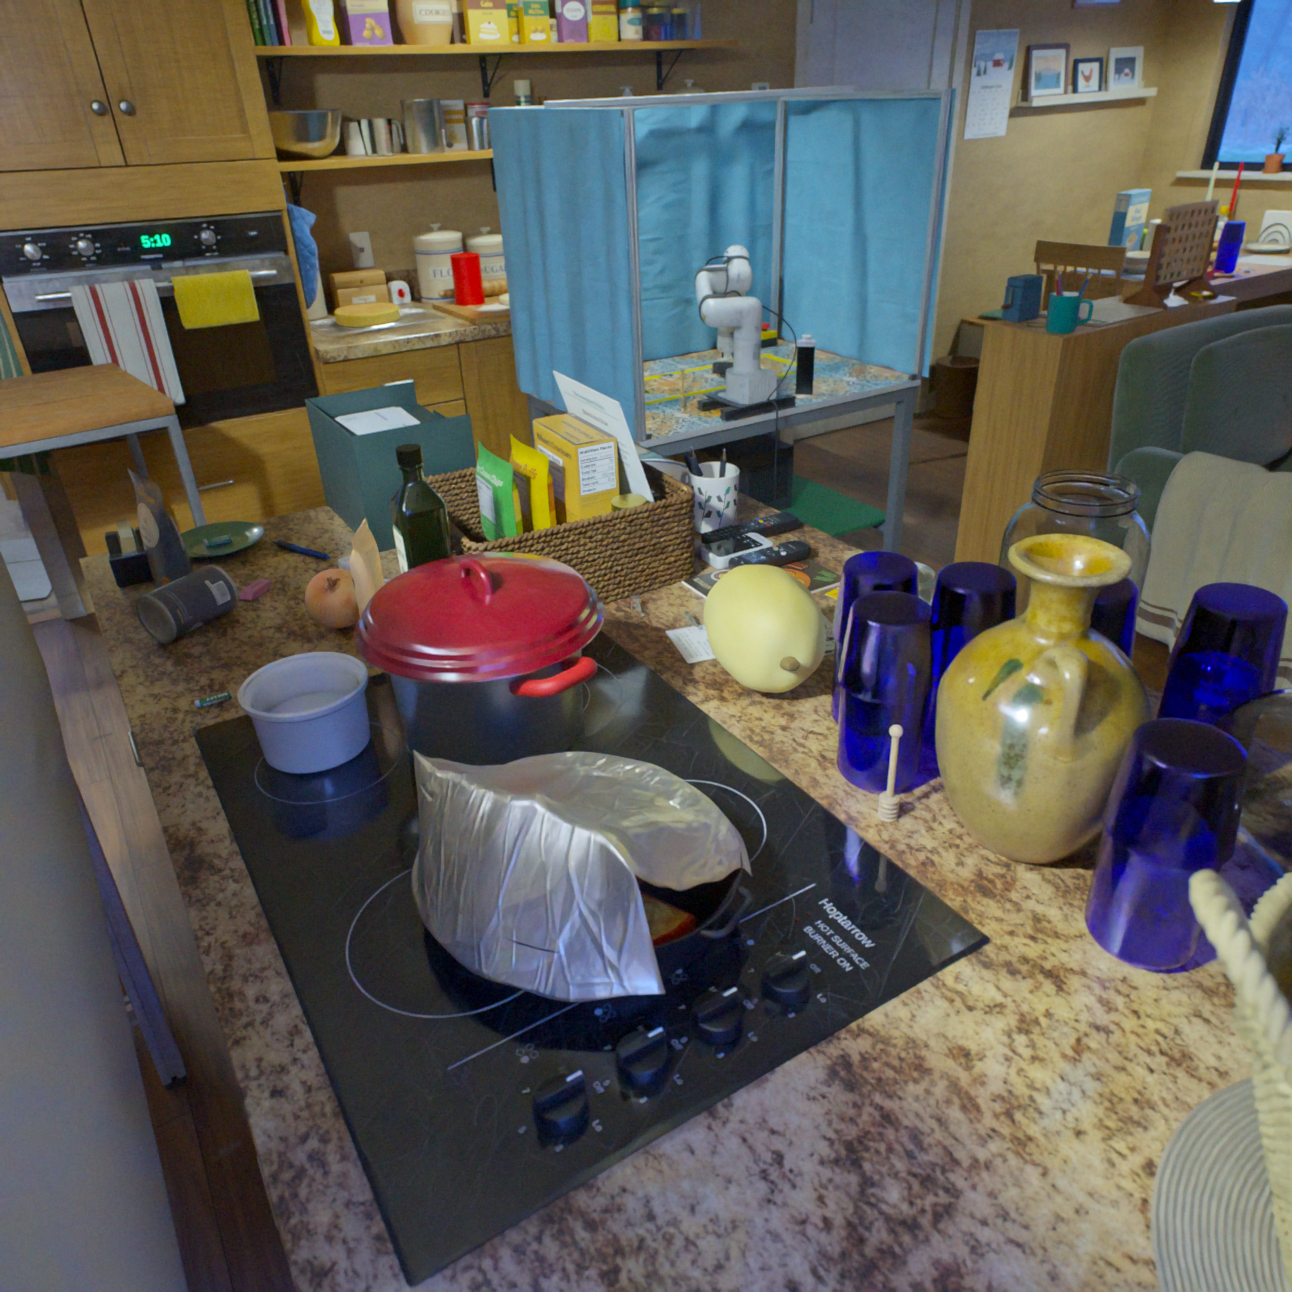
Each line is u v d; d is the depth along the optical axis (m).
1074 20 4.886
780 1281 0.639
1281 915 0.594
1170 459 2.832
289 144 3.125
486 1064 0.780
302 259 2.966
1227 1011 0.808
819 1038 0.792
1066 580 0.831
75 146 2.563
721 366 3.390
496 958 0.811
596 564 1.439
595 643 1.363
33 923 0.562
